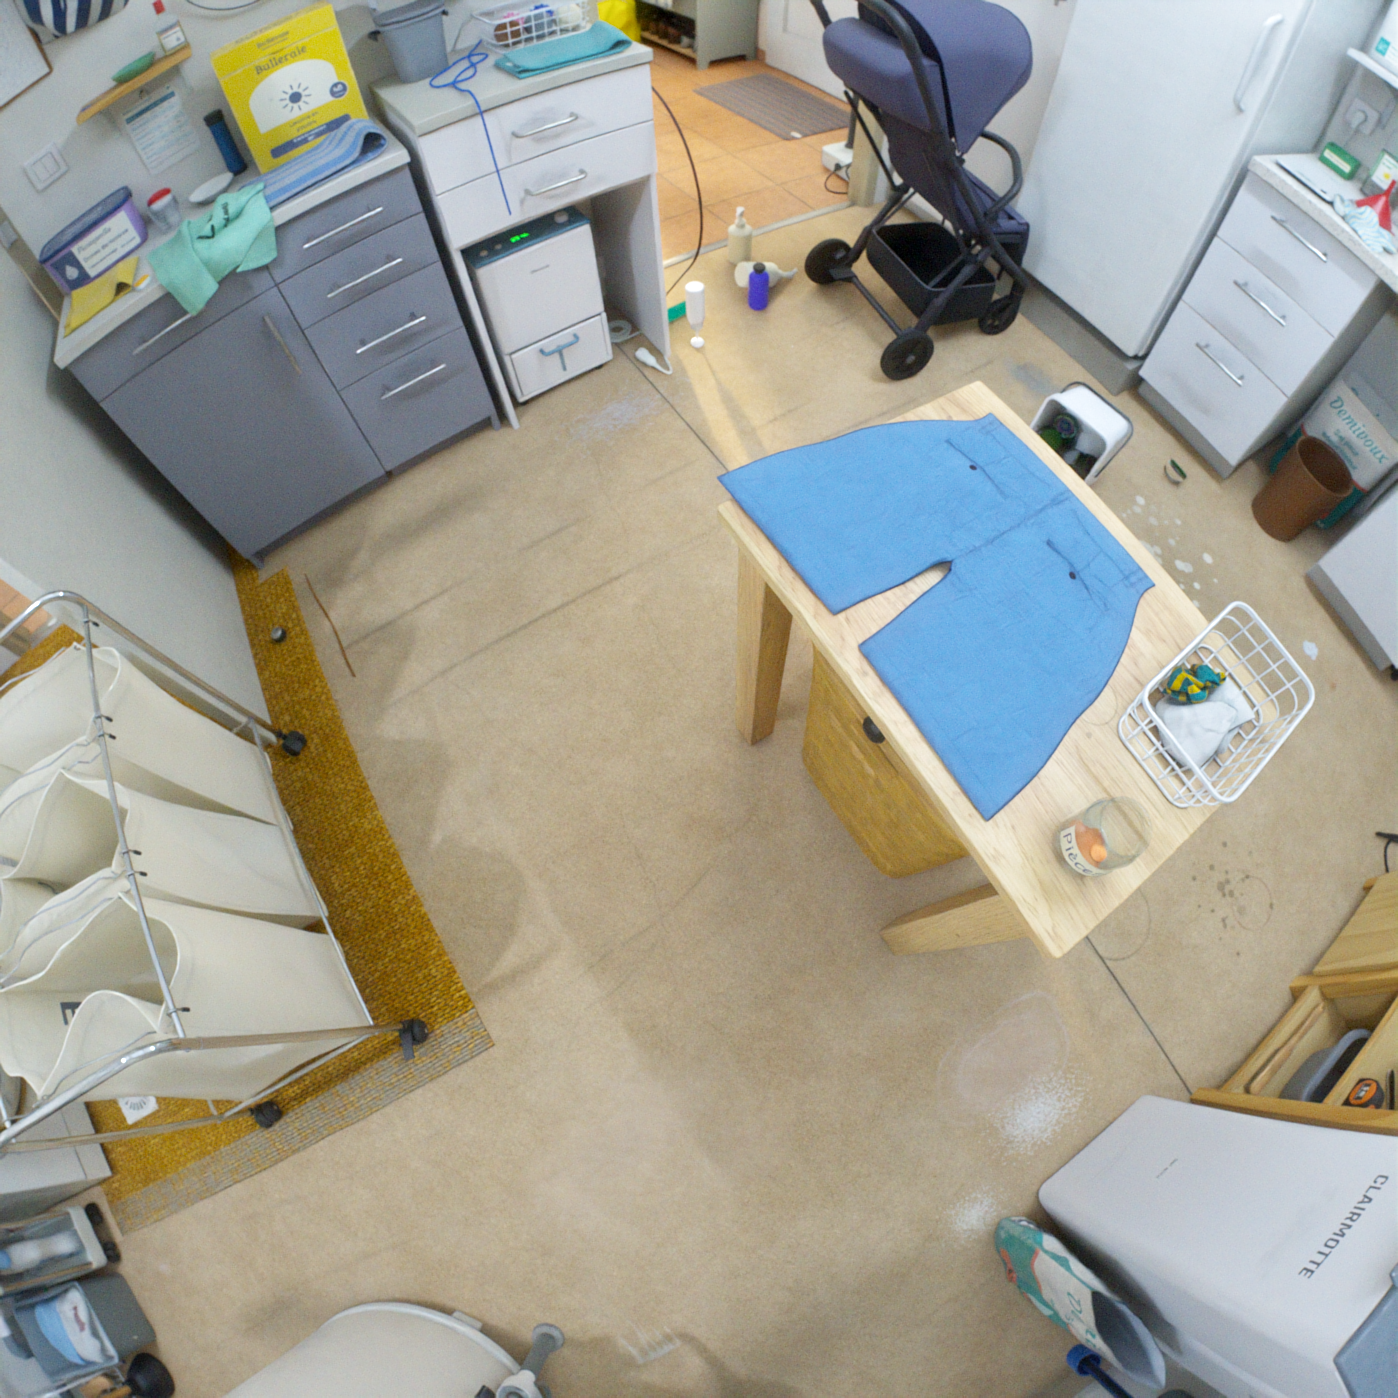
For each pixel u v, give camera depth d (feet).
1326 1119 2.626
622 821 4.695
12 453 2.543
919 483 2.672
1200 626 2.487
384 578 5.395
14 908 2.352
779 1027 4.219
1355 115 3.156
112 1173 3.616
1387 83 2.547
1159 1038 4.101
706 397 6.030
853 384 6.094
